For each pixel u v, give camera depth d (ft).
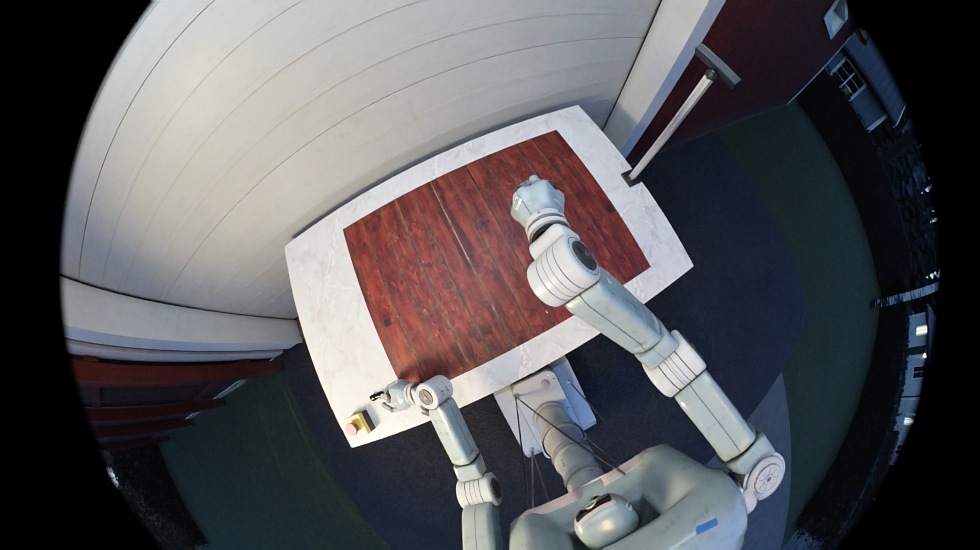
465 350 2.230
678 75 2.372
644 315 1.044
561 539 0.954
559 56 2.225
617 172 2.630
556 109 3.170
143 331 0.935
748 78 3.032
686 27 1.549
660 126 3.997
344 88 1.519
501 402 3.993
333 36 1.050
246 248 2.201
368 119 1.959
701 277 4.855
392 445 4.166
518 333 2.260
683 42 1.746
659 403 4.279
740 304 4.682
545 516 1.199
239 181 1.503
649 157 2.124
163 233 1.030
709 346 4.498
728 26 1.449
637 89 2.939
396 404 1.806
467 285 2.360
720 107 4.200
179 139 0.702
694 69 2.398
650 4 1.595
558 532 1.026
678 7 1.410
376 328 2.274
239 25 0.482
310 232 2.516
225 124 0.994
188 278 1.674
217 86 0.706
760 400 4.054
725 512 0.500
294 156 1.771
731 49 1.964
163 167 0.695
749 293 4.735
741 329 4.541
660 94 2.739
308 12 0.763
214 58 0.520
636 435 4.145
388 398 1.829
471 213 2.518
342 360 2.203
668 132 1.734
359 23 1.070
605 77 2.826
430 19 1.321
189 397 2.802
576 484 1.645
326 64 1.227
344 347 2.233
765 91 4.119
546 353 2.219
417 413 2.099
